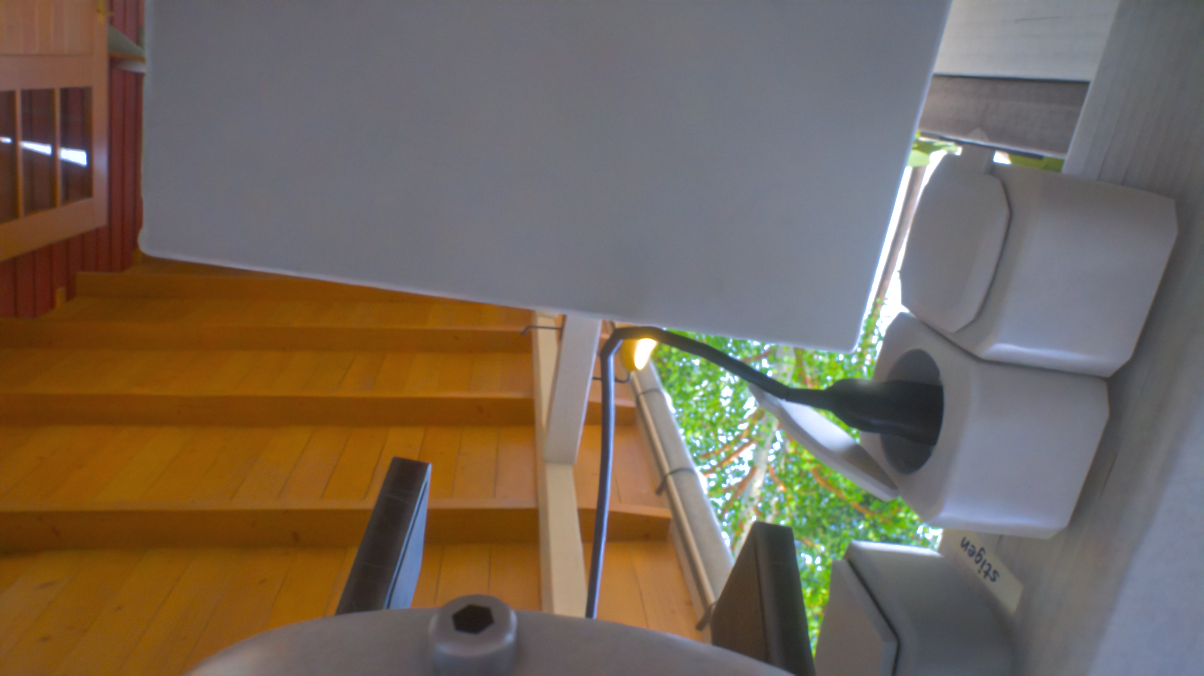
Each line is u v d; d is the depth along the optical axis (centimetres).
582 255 32.9
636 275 33.4
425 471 9.0
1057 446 25.1
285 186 31.0
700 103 31.6
